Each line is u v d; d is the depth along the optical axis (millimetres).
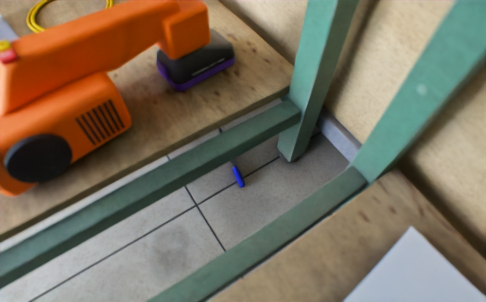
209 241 461
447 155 319
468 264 282
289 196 508
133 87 399
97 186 324
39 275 418
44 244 296
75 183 317
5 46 238
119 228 465
